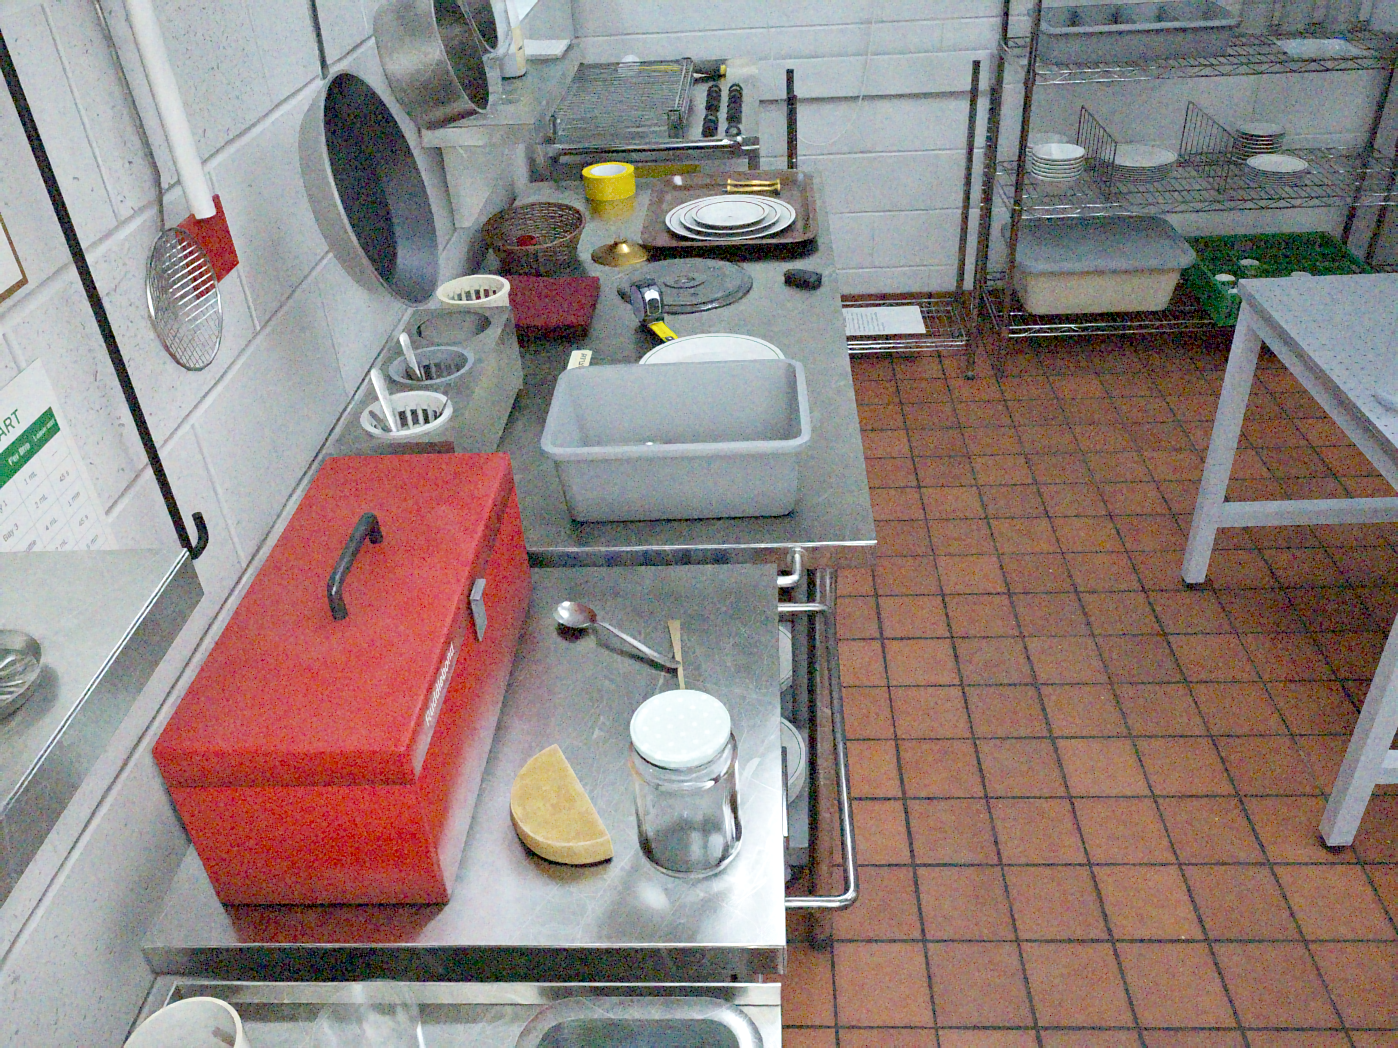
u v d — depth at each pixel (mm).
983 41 3566
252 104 1327
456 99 1612
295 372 1430
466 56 1728
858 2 3517
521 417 1745
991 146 3269
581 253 2304
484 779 1129
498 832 1073
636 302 1980
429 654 995
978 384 3654
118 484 1038
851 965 1951
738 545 1439
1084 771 2284
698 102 3154
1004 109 3678
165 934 999
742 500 1467
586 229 2419
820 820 1783
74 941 959
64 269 966
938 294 4030
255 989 904
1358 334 2120
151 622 629
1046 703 2448
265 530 1336
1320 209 3820
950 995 1895
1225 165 3751
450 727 1023
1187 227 3872
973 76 3460
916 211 3877
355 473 1257
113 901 1016
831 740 1693
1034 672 2530
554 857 1032
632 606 1345
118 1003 1020
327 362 1534
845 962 1957
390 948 980
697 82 3343
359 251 1262
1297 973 1894
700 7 3542
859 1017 1871
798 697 2112
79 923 966
